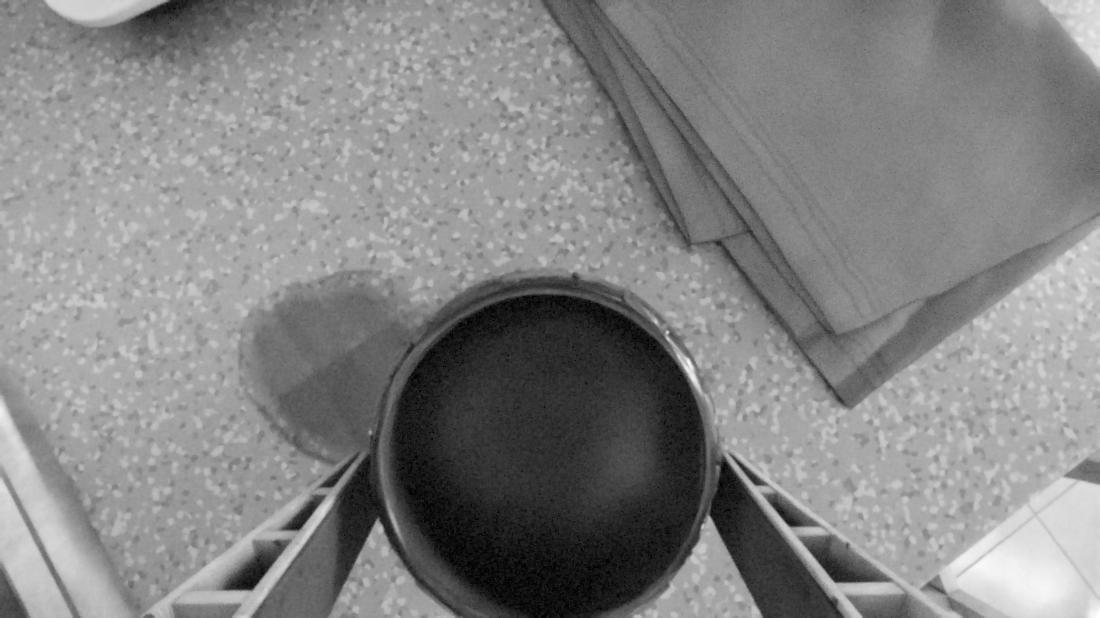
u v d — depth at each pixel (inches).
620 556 4.42
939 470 5.70
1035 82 5.91
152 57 6.22
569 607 3.63
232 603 2.45
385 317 5.81
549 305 5.15
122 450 5.58
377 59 6.27
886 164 5.83
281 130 6.12
